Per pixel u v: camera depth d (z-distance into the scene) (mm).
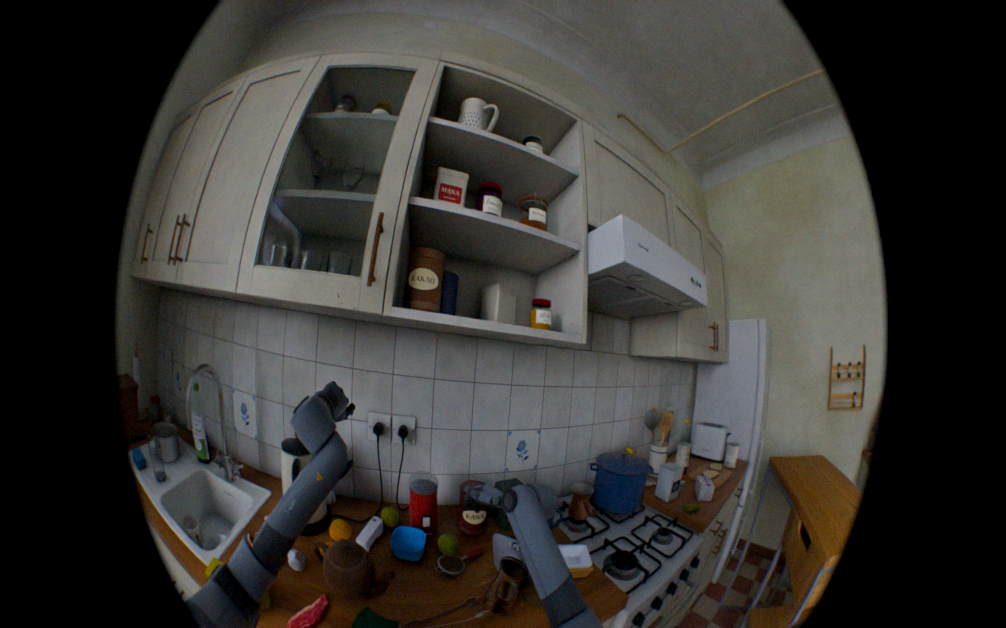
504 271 926
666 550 551
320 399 351
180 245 206
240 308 539
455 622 323
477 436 864
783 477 431
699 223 1056
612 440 1104
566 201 785
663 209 896
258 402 560
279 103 358
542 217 722
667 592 420
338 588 278
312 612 210
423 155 662
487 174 771
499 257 831
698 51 705
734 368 1115
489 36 973
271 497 455
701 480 762
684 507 658
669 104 1268
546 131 803
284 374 617
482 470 864
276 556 168
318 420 313
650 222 841
